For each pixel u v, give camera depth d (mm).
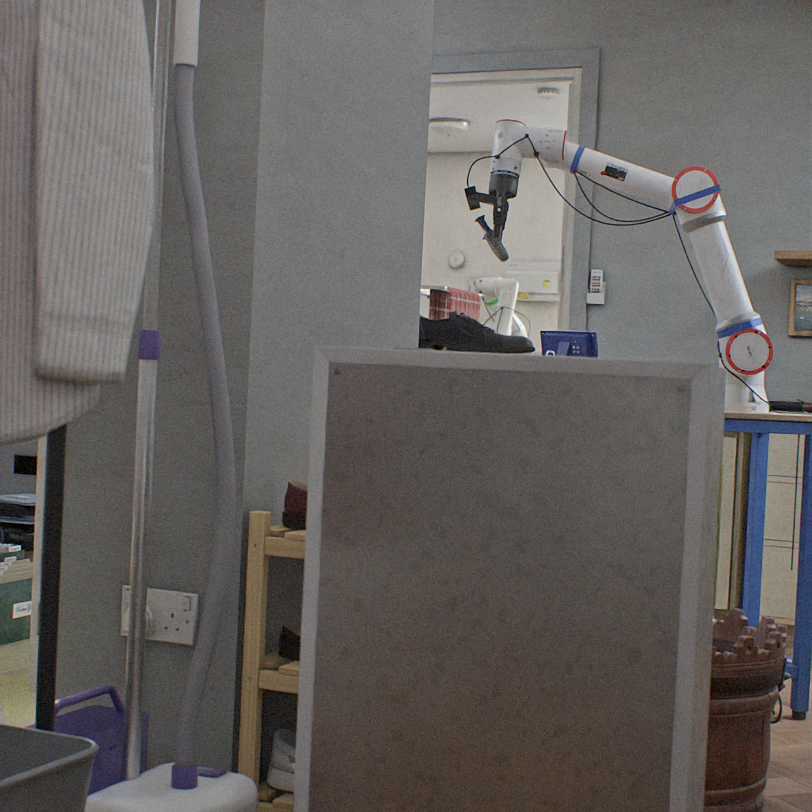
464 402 1672
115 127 1518
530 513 1652
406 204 2855
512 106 7735
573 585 1639
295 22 2376
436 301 7361
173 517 2350
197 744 2333
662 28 5171
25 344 1531
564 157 3627
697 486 1600
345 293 2613
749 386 3586
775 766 3080
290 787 2318
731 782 2400
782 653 2463
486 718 1668
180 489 2344
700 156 5117
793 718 3545
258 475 2341
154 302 2082
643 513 1616
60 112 1495
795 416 3502
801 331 4965
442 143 9065
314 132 2462
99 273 1506
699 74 5118
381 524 1701
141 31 1546
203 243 2062
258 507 2347
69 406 1536
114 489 2396
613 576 1626
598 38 5267
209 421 2322
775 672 2443
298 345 2449
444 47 5513
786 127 4996
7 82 1527
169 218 2351
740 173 5061
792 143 4988
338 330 2594
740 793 2414
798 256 4739
